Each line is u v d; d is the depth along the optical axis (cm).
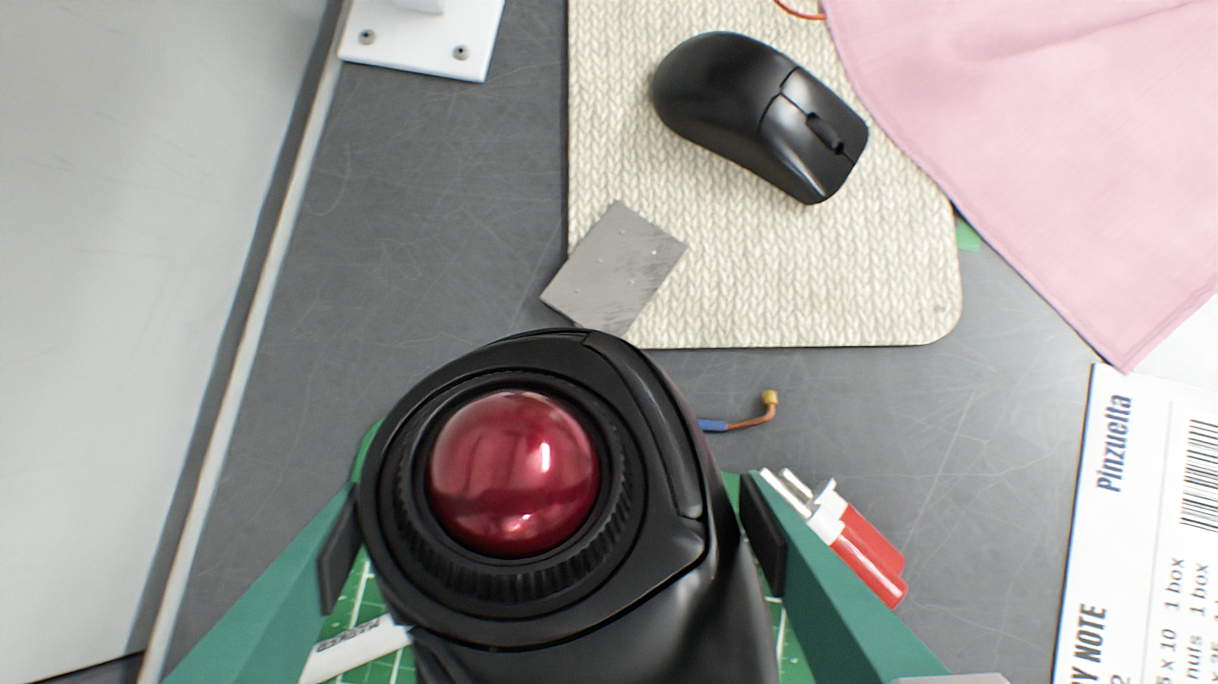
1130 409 39.5
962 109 42.5
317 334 41.0
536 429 15.0
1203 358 40.3
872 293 40.7
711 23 44.3
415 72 44.3
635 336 40.3
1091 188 42.3
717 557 16.3
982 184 42.3
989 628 37.5
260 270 46.7
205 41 37.6
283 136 46.5
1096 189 42.3
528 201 42.5
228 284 43.6
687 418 18.0
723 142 40.7
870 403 39.9
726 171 42.3
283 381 40.4
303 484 39.2
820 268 41.0
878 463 39.2
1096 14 44.7
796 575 14.5
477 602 15.5
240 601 12.7
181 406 41.2
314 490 39.2
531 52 44.6
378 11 44.5
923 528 38.5
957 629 37.5
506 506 14.5
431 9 44.0
